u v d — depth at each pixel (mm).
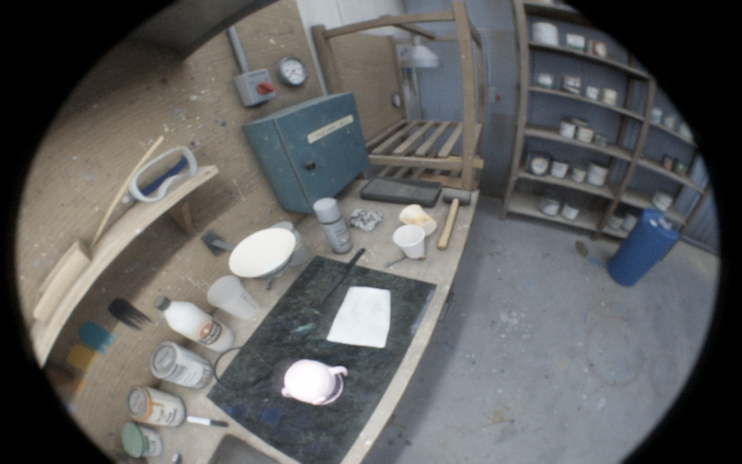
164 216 447
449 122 1301
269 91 505
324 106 620
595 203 1621
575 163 1515
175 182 372
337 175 797
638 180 1214
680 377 513
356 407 412
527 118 1449
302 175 649
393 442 925
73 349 237
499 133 1685
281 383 467
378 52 942
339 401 425
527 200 1928
